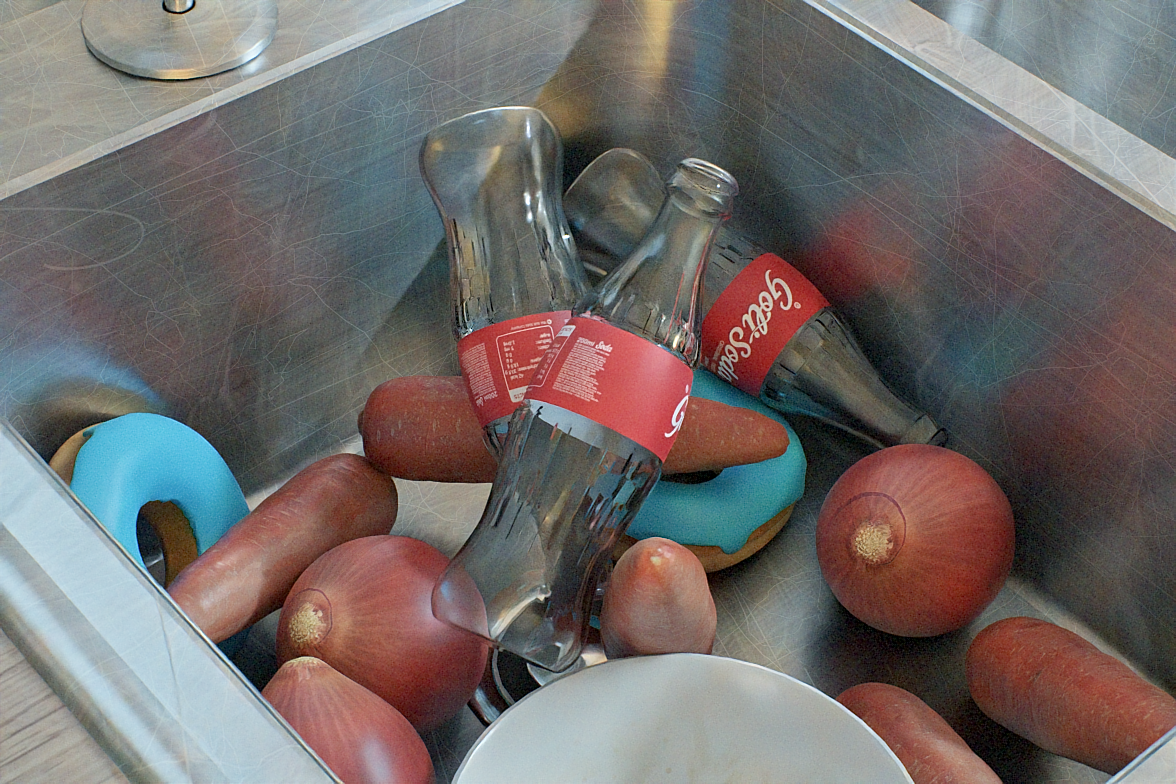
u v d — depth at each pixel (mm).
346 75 744
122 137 694
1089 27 904
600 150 853
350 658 685
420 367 850
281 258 768
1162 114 892
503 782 664
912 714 687
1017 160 723
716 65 822
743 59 811
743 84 817
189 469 742
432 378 784
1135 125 904
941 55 745
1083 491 760
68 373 727
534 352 720
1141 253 697
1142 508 741
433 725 712
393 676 689
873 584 736
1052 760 743
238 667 759
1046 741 688
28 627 539
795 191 817
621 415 672
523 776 671
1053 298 735
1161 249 690
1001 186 734
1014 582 802
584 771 689
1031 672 698
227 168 729
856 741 665
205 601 683
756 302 799
